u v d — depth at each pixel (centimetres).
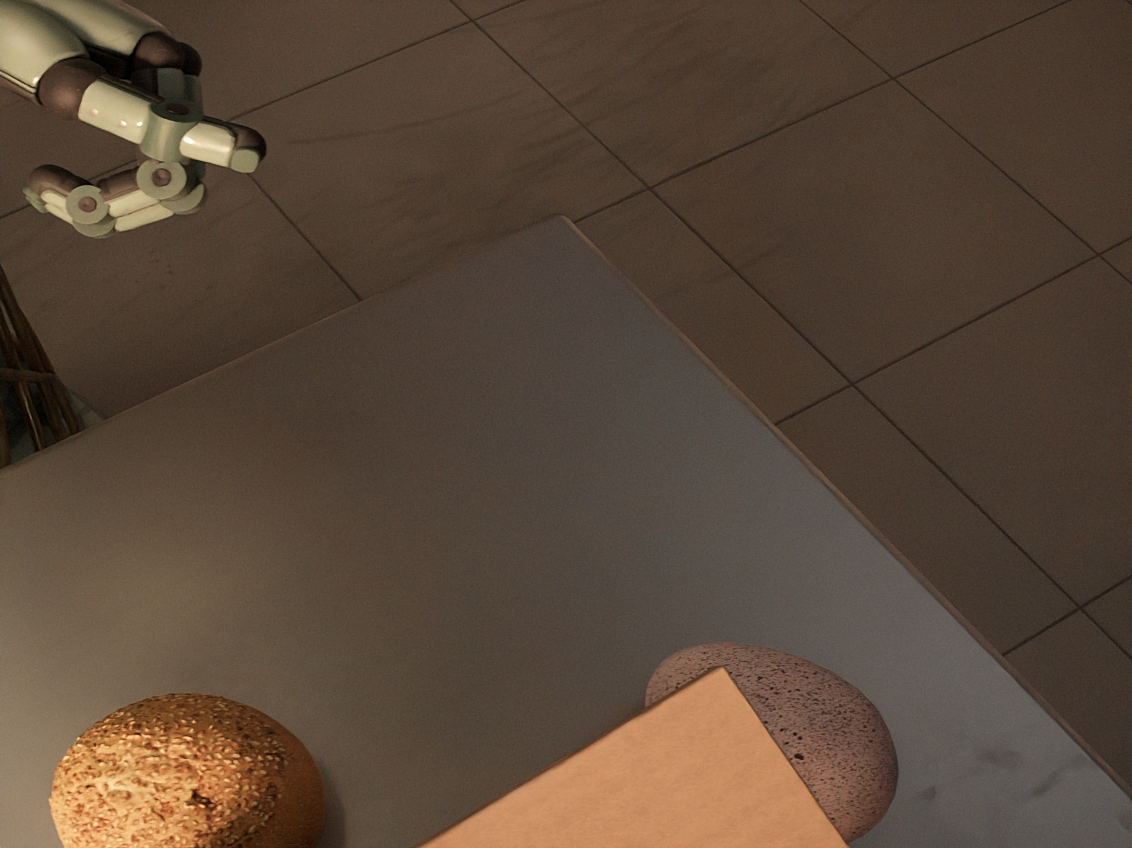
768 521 58.4
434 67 181.8
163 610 56.0
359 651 55.4
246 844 49.1
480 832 33.0
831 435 159.4
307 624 55.9
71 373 160.4
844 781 48.1
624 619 56.3
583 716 54.5
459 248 169.3
